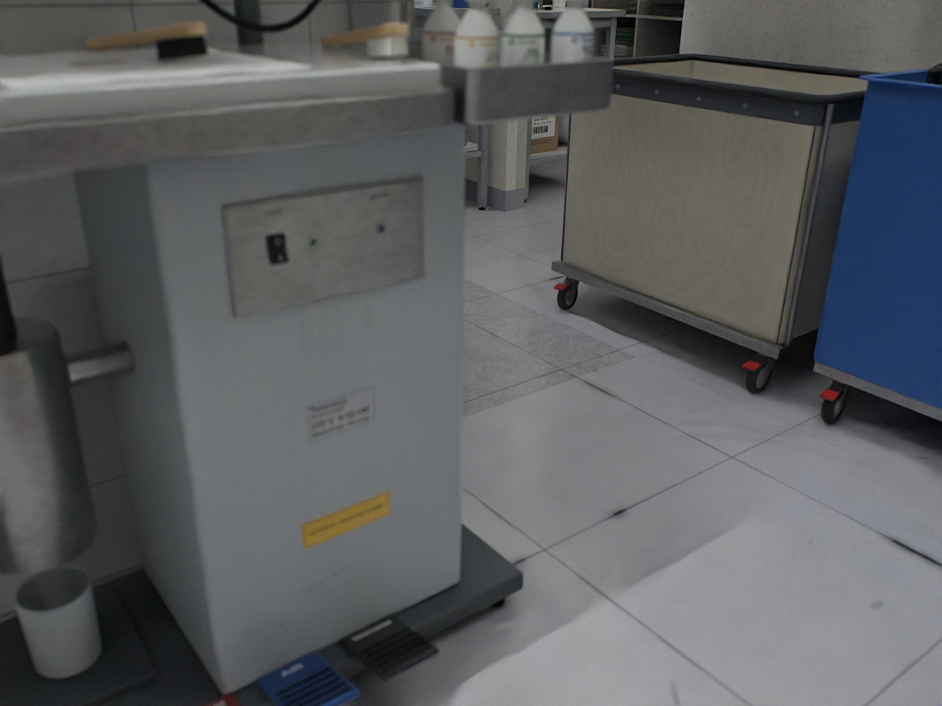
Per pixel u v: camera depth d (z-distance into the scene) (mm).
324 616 1318
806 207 2123
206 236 996
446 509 1405
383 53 1074
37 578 1284
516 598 1568
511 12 1237
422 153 1140
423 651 1290
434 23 1150
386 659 1277
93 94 817
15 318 1144
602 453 2043
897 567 1666
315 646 1328
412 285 1205
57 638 1233
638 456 2032
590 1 7583
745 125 2180
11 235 1312
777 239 2184
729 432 2145
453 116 1071
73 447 1152
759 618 1529
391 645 1312
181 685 1277
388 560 1362
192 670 1305
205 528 1132
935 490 1917
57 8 1247
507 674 1399
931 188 1833
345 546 1296
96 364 1161
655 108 2397
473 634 1482
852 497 1886
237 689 1262
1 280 1055
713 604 1561
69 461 1147
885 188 1913
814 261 2231
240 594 1204
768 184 2165
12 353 1042
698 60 2929
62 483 1139
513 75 1095
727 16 2853
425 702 1343
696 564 1666
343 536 1286
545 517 1801
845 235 2017
